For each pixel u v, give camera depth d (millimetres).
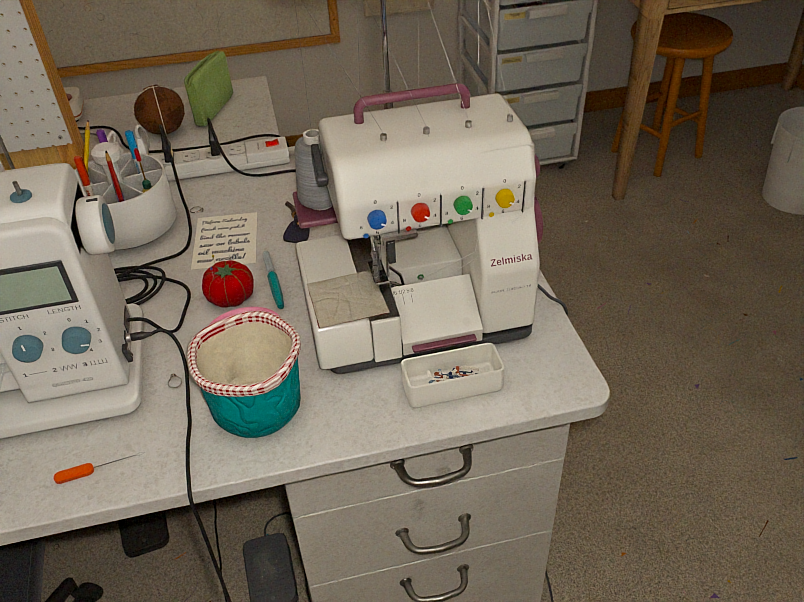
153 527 1651
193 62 2563
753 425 1847
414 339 979
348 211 874
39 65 1244
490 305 982
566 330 1054
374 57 2699
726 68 3074
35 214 811
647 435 1835
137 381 976
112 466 908
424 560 1199
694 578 1561
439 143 887
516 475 1103
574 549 1618
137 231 1199
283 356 969
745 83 3129
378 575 1194
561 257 2357
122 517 878
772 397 1910
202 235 1250
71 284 849
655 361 2016
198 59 2529
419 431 931
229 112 1568
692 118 2623
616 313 2159
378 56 2700
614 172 2706
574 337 1043
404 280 1040
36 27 1250
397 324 951
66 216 824
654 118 2839
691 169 2702
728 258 2325
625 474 1754
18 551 1143
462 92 931
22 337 875
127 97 1635
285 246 1221
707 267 2296
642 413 1886
